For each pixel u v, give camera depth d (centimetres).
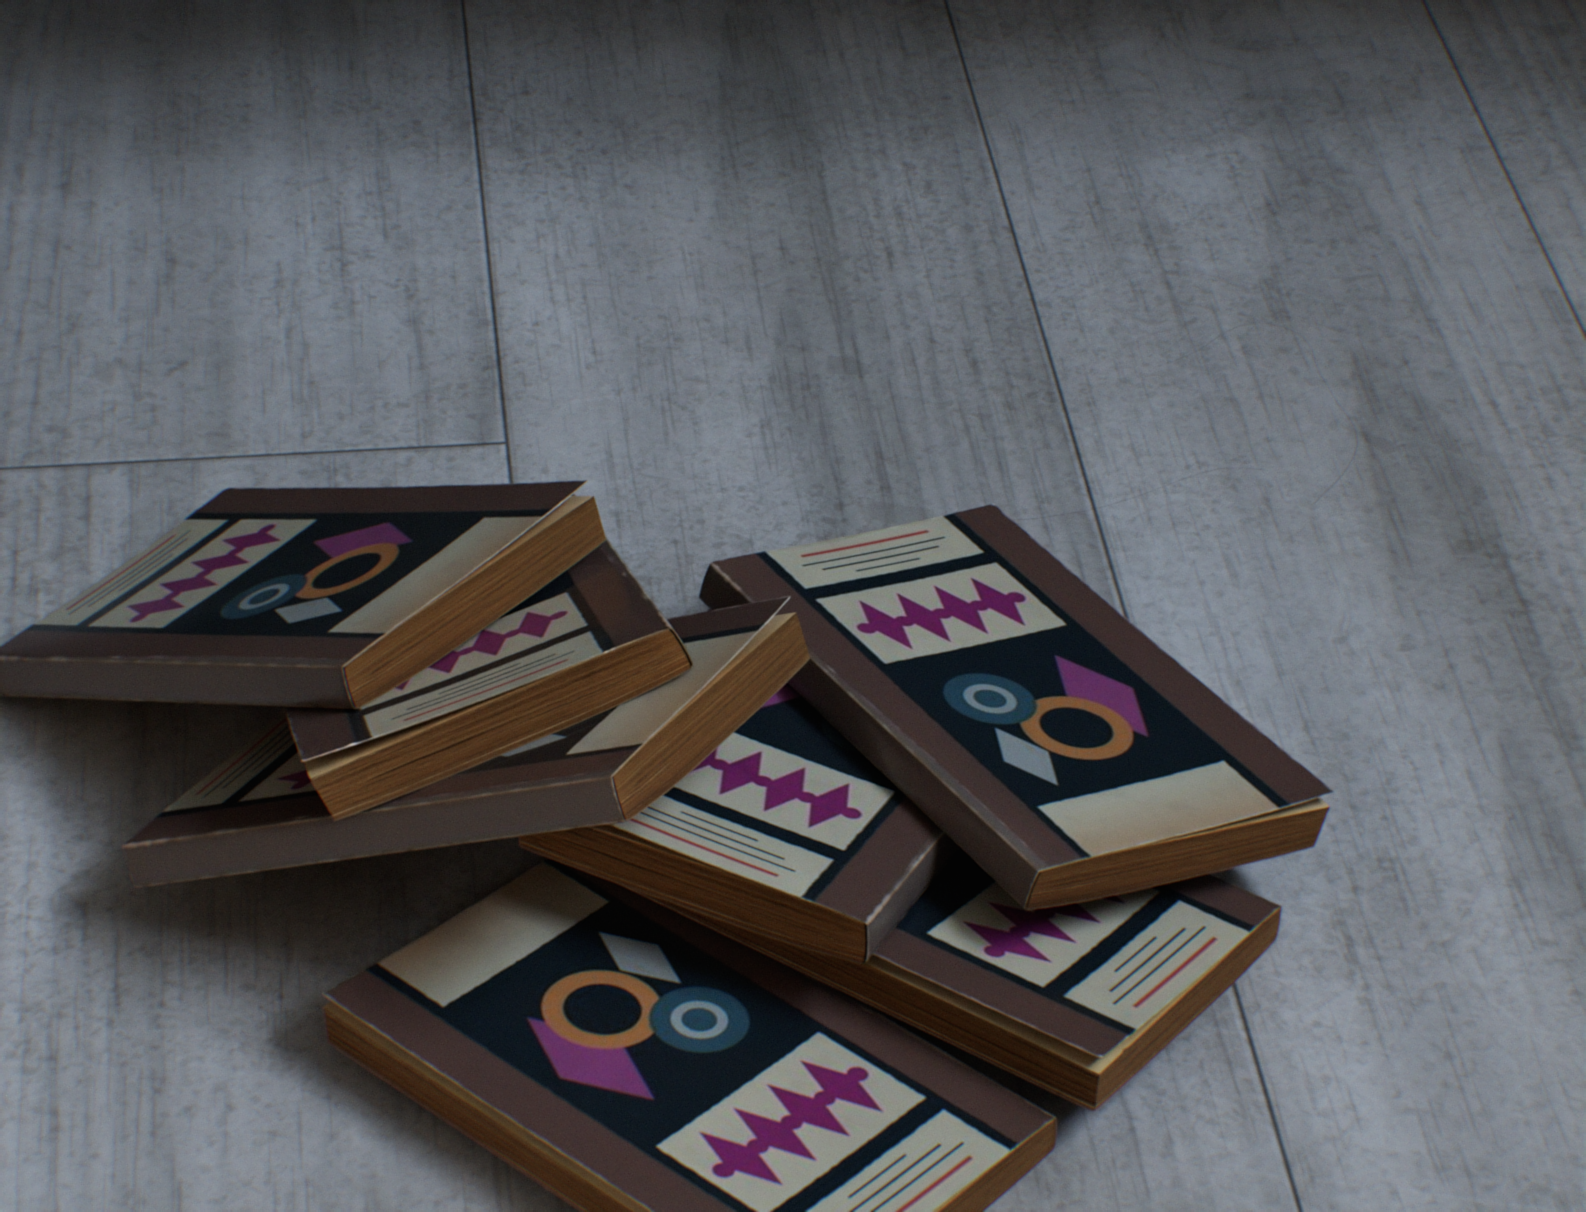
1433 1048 112.5
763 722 117.0
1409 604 128.7
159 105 151.7
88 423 135.2
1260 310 142.1
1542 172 149.9
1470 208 147.8
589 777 104.7
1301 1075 111.5
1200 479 133.9
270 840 110.8
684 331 140.3
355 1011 109.2
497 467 133.6
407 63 154.6
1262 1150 109.2
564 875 115.2
